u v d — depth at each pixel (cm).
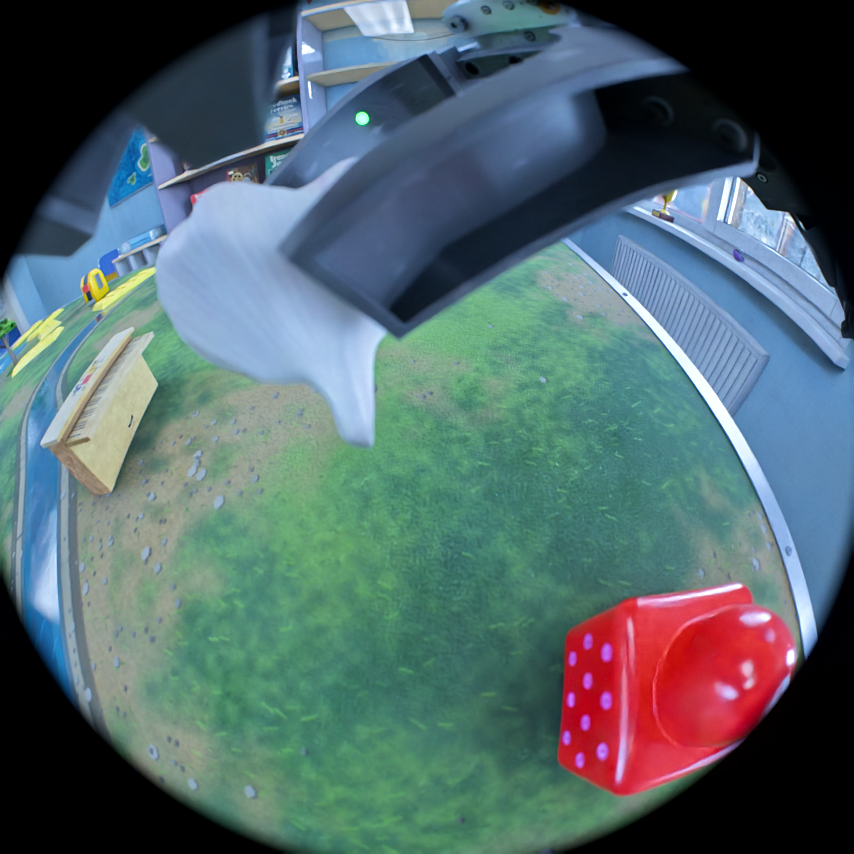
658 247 101.9
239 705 6.4
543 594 9.0
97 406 10.1
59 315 47.3
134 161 117.0
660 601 5.2
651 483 11.5
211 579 9.2
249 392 16.2
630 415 14.3
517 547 10.2
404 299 5.5
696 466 11.9
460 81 6.5
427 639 8.3
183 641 7.5
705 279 77.9
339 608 8.9
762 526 9.1
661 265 97.0
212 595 8.8
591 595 8.8
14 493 10.3
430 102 7.1
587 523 10.6
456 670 7.6
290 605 8.9
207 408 15.4
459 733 6.2
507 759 5.5
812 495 38.1
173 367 18.7
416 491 11.9
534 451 13.0
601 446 13.0
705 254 74.6
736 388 66.4
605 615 5.9
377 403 15.2
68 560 8.4
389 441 13.6
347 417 6.6
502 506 11.3
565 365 17.0
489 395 15.4
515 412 14.6
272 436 13.9
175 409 15.5
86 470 9.9
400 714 6.7
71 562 8.4
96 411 9.9
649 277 107.2
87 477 10.2
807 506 39.3
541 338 19.0
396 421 14.3
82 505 10.7
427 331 19.5
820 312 34.5
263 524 10.9
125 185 129.2
